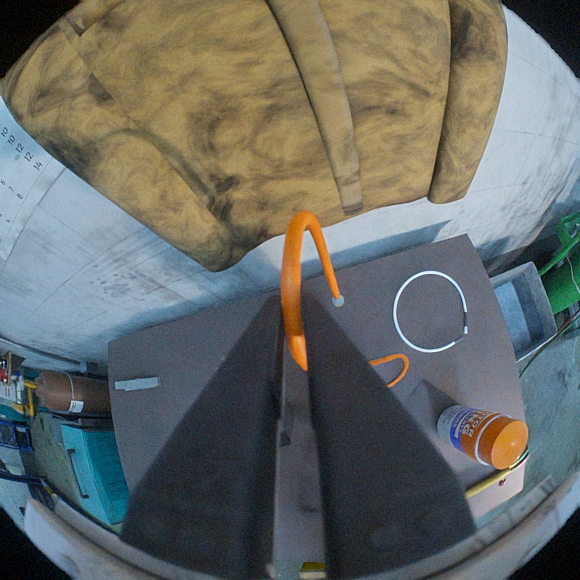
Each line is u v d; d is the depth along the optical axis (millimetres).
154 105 138
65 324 637
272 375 58
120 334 832
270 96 155
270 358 66
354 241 583
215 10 69
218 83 136
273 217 322
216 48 103
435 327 477
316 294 578
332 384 50
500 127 257
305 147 211
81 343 843
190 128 173
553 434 675
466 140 204
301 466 450
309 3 72
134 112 136
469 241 513
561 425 661
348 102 172
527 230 686
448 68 127
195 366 597
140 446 555
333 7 79
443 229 596
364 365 55
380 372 481
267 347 68
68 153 131
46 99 63
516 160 332
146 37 73
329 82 145
